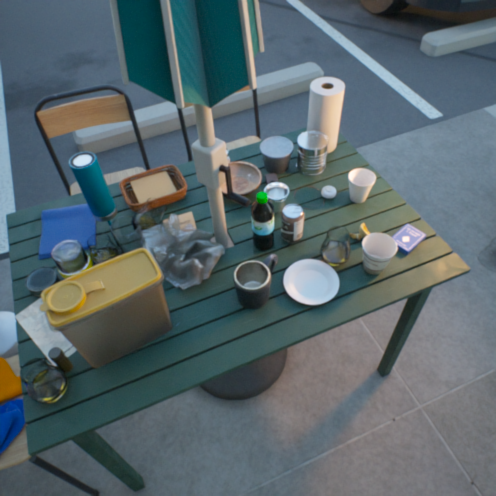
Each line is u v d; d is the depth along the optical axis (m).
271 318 1.138
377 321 1.959
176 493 1.545
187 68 0.781
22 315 1.166
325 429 1.670
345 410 1.713
